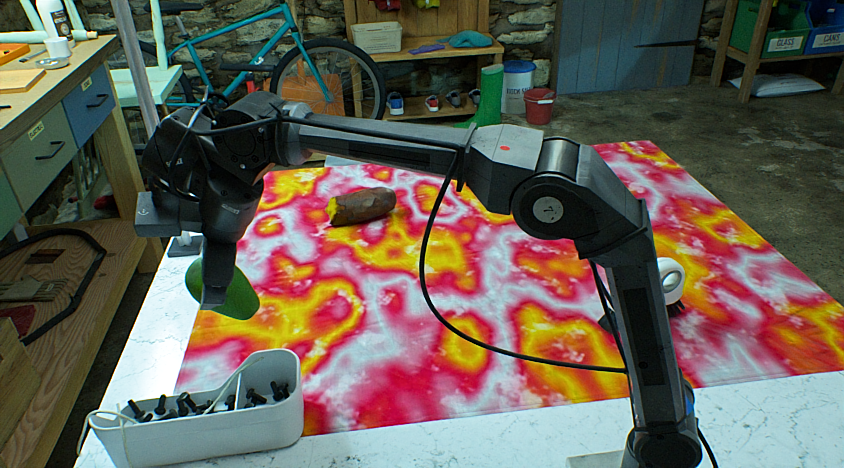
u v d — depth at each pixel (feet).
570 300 3.324
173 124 1.828
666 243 3.782
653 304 1.696
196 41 9.694
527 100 11.935
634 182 4.504
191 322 3.274
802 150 10.660
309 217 4.215
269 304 3.382
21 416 4.850
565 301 3.318
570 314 3.222
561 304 3.297
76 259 6.868
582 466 2.350
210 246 2.079
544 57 13.158
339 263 3.710
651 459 1.930
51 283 6.380
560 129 11.861
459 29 12.382
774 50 12.288
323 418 2.667
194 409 2.664
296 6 11.874
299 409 2.515
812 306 3.209
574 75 13.291
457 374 2.869
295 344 3.089
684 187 4.410
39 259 6.877
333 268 3.666
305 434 2.595
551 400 2.713
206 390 2.709
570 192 1.527
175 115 1.844
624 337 1.791
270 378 2.729
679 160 10.471
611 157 4.894
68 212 9.576
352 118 1.775
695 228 3.922
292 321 3.247
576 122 12.144
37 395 5.070
